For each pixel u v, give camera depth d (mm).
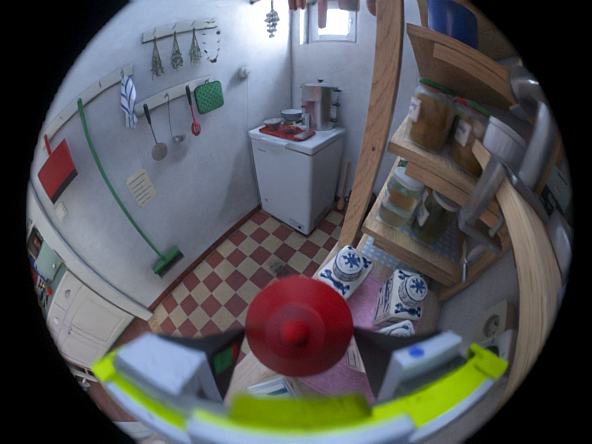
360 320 369
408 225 441
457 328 232
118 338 713
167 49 403
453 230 425
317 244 1556
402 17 95
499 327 93
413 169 274
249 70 872
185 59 534
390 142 273
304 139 1022
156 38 293
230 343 81
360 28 660
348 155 1491
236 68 833
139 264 846
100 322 522
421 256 373
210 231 1375
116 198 557
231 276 1333
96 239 505
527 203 50
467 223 125
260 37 775
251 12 559
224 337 82
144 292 923
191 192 1067
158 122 642
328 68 1041
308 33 943
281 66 1098
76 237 358
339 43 838
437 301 375
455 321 256
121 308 760
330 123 1143
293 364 87
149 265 929
